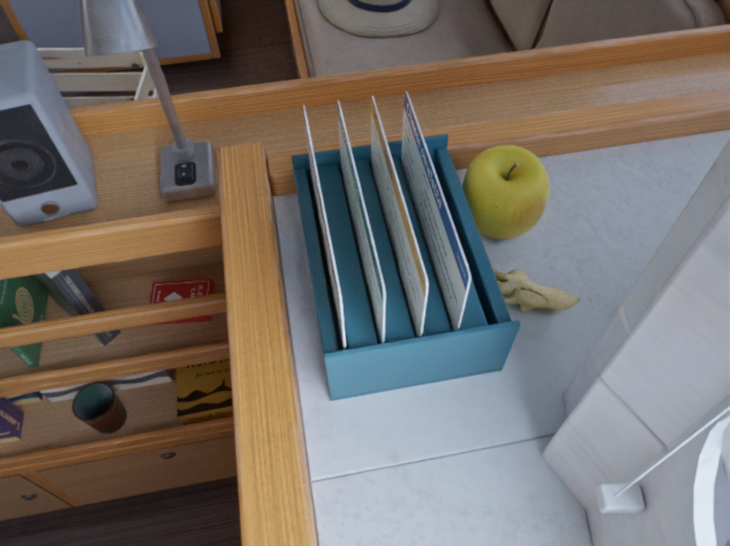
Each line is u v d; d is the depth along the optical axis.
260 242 0.500
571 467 0.391
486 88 0.781
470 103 0.765
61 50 1.875
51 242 0.606
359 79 0.746
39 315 0.892
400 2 1.609
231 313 0.462
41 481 1.127
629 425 0.311
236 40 2.345
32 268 0.633
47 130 0.569
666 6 0.990
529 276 0.510
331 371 0.406
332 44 1.592
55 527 1.331
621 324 0.342
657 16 1.007
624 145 0.598
